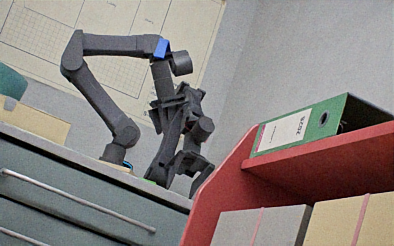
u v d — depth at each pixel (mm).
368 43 2202
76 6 2980
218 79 3158
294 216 1227
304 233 1204
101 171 2117
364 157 1223
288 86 2610
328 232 1105
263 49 2983
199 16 3164
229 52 3193
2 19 2874
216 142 3050
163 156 2680
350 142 1181
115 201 2132
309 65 2520
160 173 2660
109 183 2134
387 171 1251
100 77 2976
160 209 2175
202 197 1510
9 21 2882
